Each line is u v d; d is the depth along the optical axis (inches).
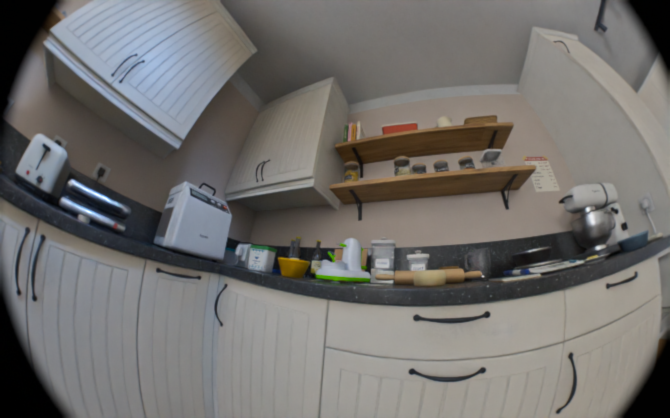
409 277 23.42
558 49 16.06
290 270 24.33
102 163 17.13
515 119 37.49
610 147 11.67
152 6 10.80
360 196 42.80
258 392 14.08
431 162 43.47
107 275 8.96
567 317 6.93
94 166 15.49
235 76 50.28
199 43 24.25
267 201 51.51
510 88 41.61
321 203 49.86
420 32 36.24
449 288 12.56
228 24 29.93
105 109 14.06
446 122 38.80
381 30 37.85
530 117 35.42
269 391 13.86
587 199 14.01
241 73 51.44
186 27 19.88
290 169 40.06
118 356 6.68
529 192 30.16
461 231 34.39
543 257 18.30
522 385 6.34
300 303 17.54
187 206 23.18
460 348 10.54
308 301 17.33
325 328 15.63
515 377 7.08
